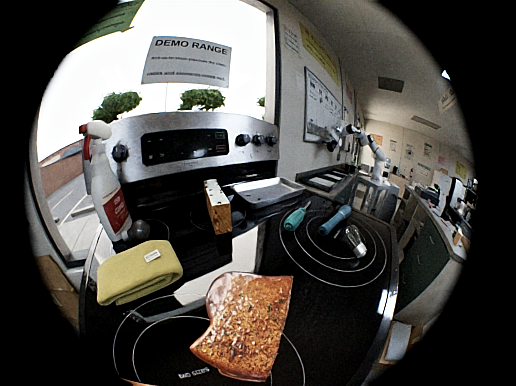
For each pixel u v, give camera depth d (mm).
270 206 378
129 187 276
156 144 284
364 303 92
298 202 405
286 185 527
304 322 97
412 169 2292
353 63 999
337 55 990
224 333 64
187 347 59
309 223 300
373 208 2229
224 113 396
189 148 346
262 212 347
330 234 256
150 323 71
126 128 219
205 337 57
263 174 603
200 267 179
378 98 1653
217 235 256
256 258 206
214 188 307
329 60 898
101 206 142
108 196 159
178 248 209
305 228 282
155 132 275
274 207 373
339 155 1652
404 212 1179
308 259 198
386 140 3095
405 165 2592
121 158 217
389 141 2991
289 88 684
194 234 251
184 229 262
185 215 313
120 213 195
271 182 534
